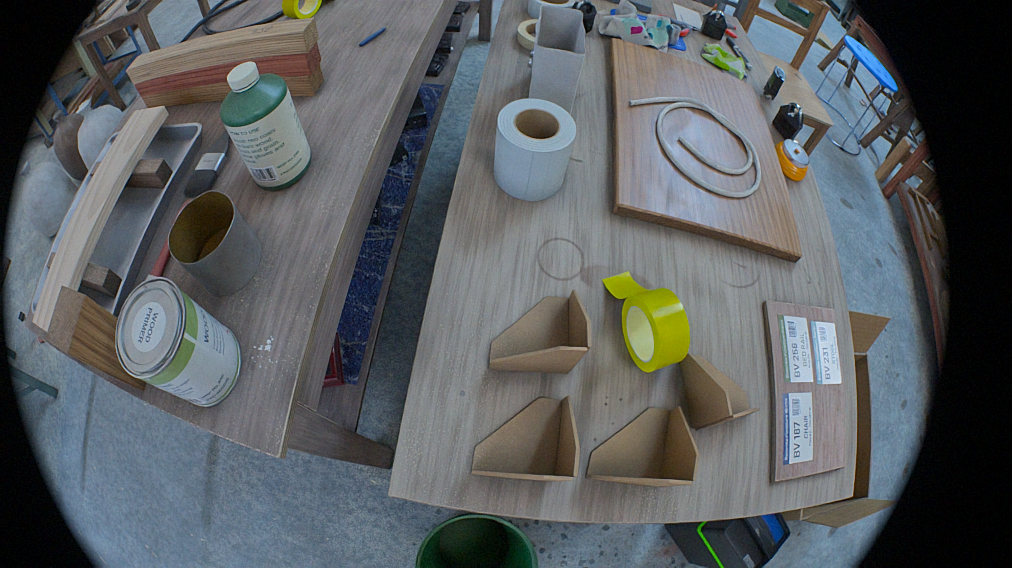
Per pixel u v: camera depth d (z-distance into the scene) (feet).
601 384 1.602
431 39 2.693
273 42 1.786
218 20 2.698
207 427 1.380
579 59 1.743
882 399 3.827
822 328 1.655
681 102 2.167
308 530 3.384
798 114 2.056
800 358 1.592
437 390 1.585
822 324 1.665
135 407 3.731
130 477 3.353
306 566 3.216
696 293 1.771
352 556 3.305
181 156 1.960
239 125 1.427
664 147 2.000
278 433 1.396
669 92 2.240
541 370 1.591
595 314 1.723
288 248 1.714
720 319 1.719
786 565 3.051
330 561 3.263
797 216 1.995
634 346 1.616
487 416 1.548
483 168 2.023
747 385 1.588
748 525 2.447
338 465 3.684
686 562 3.244
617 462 1.460
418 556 2.420
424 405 1.560
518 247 1.844
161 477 3.425
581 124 2.176
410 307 4.372
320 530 3.395
